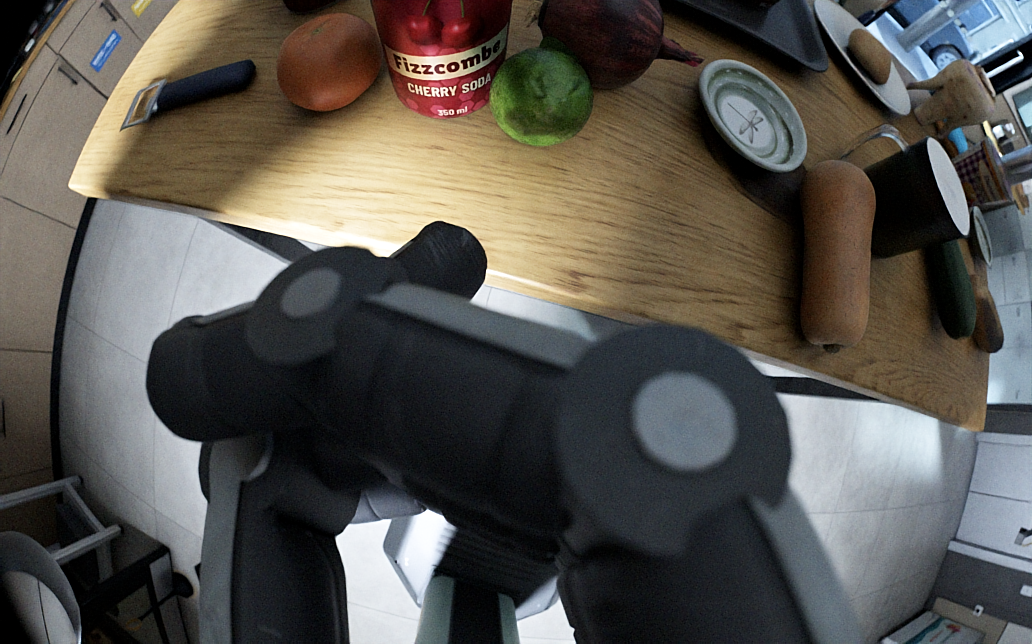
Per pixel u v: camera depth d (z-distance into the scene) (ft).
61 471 2.193
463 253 0.237
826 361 0.736
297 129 0.568
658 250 0.672
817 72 0.762
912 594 4.974
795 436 4.281
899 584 4.814
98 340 2.691
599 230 0.655
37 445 1.628
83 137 1.857
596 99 0.677
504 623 2.248
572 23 0.485
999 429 4.950
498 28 0.426
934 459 5.102
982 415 0.971
